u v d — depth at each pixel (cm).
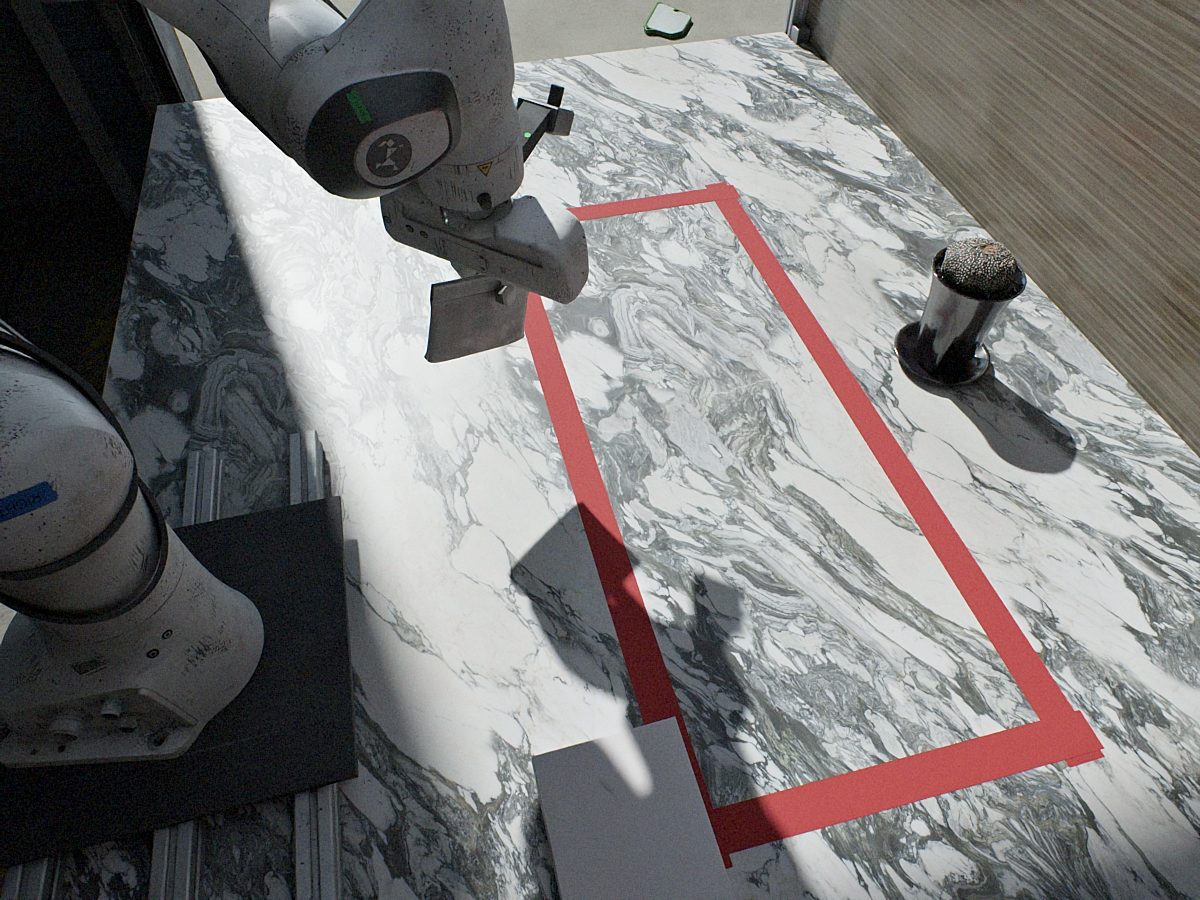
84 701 61.9
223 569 77.4
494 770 68.9
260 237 117.2
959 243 90.1
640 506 86.6
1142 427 94.0
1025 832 65.8
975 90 114.8
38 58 231.8
